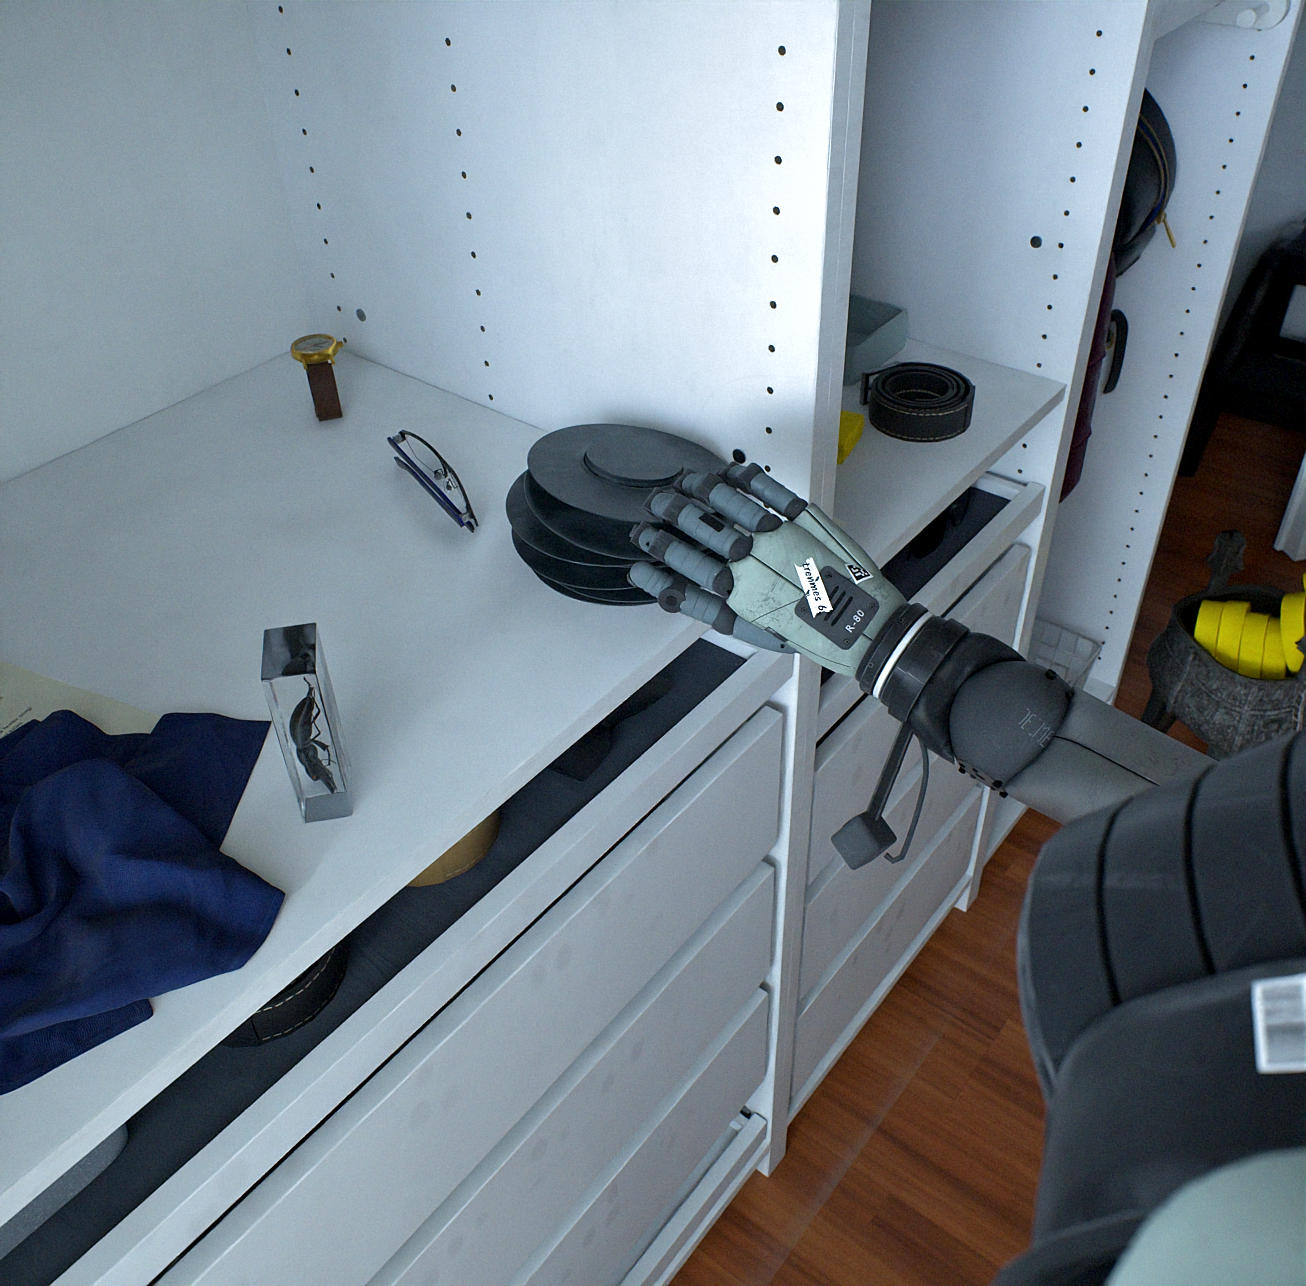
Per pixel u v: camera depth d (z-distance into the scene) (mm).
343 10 956
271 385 1136
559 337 987
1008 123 1184
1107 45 1094
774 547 708
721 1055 1219
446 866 824
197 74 1017
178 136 1024
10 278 960
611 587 848
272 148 1096
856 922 1409
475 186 961
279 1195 719
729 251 837
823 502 925
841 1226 1457
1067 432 1330
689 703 960
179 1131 697
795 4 717
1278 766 244
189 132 1030
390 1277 868
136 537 948
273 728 776
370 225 1068
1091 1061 227
